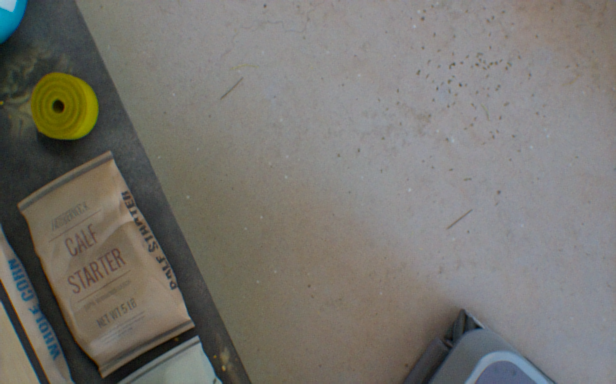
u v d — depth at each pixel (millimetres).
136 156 976
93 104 951
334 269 1206
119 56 1186
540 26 1183
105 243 914
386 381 1217
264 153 1195
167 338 966
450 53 1185
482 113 1191
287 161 1196
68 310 920
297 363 1215
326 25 1183
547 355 1214
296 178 1197
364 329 1212
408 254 1204
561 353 1213
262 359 1215
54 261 917
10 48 968
